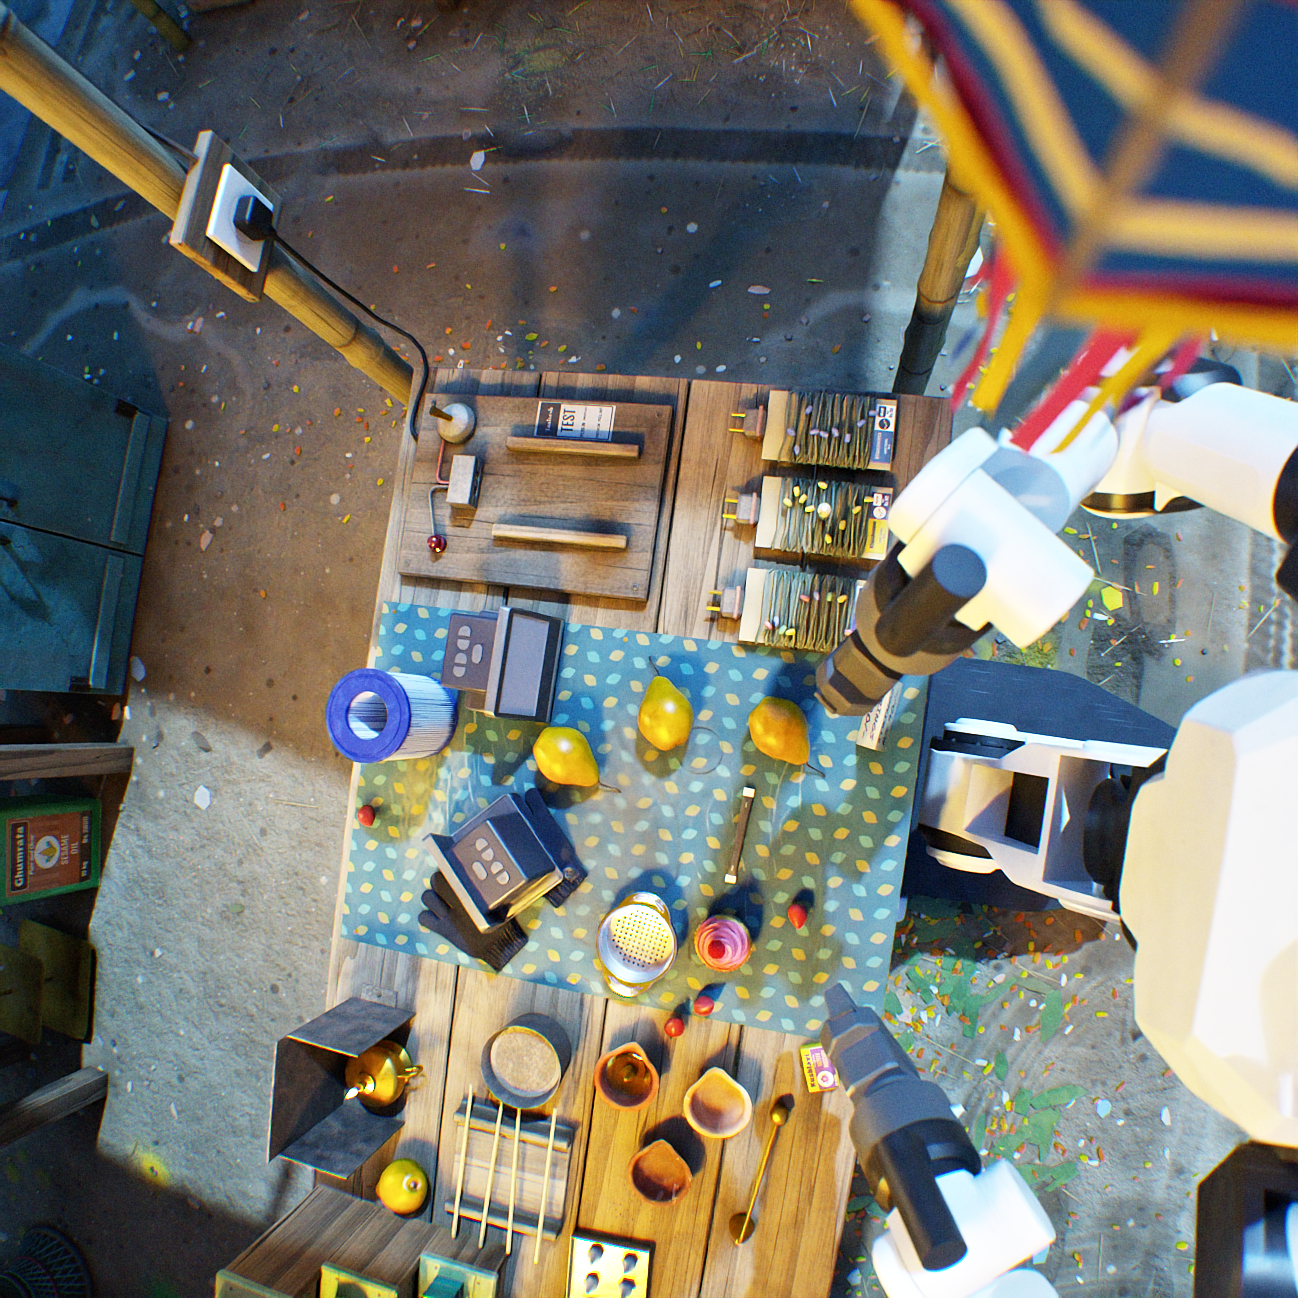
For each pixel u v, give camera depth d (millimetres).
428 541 1021
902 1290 525
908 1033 1682
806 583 947
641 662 1002
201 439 2101
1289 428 484
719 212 1872
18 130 2359
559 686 1019
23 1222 2091
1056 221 102
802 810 956
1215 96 68
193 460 2101
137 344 2169
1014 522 484
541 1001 999
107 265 2218
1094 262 100
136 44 2282
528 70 1994
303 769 1980
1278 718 421
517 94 1995
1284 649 1587
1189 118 72
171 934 2028
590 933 993
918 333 1162
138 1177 2014
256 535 2047
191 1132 1988
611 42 1955
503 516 1028
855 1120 644
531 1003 1002
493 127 2000
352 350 1142
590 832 1001
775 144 1858
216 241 800
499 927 1006
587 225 1932
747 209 1860
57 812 1944
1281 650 1588
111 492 1944
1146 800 596
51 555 1791
